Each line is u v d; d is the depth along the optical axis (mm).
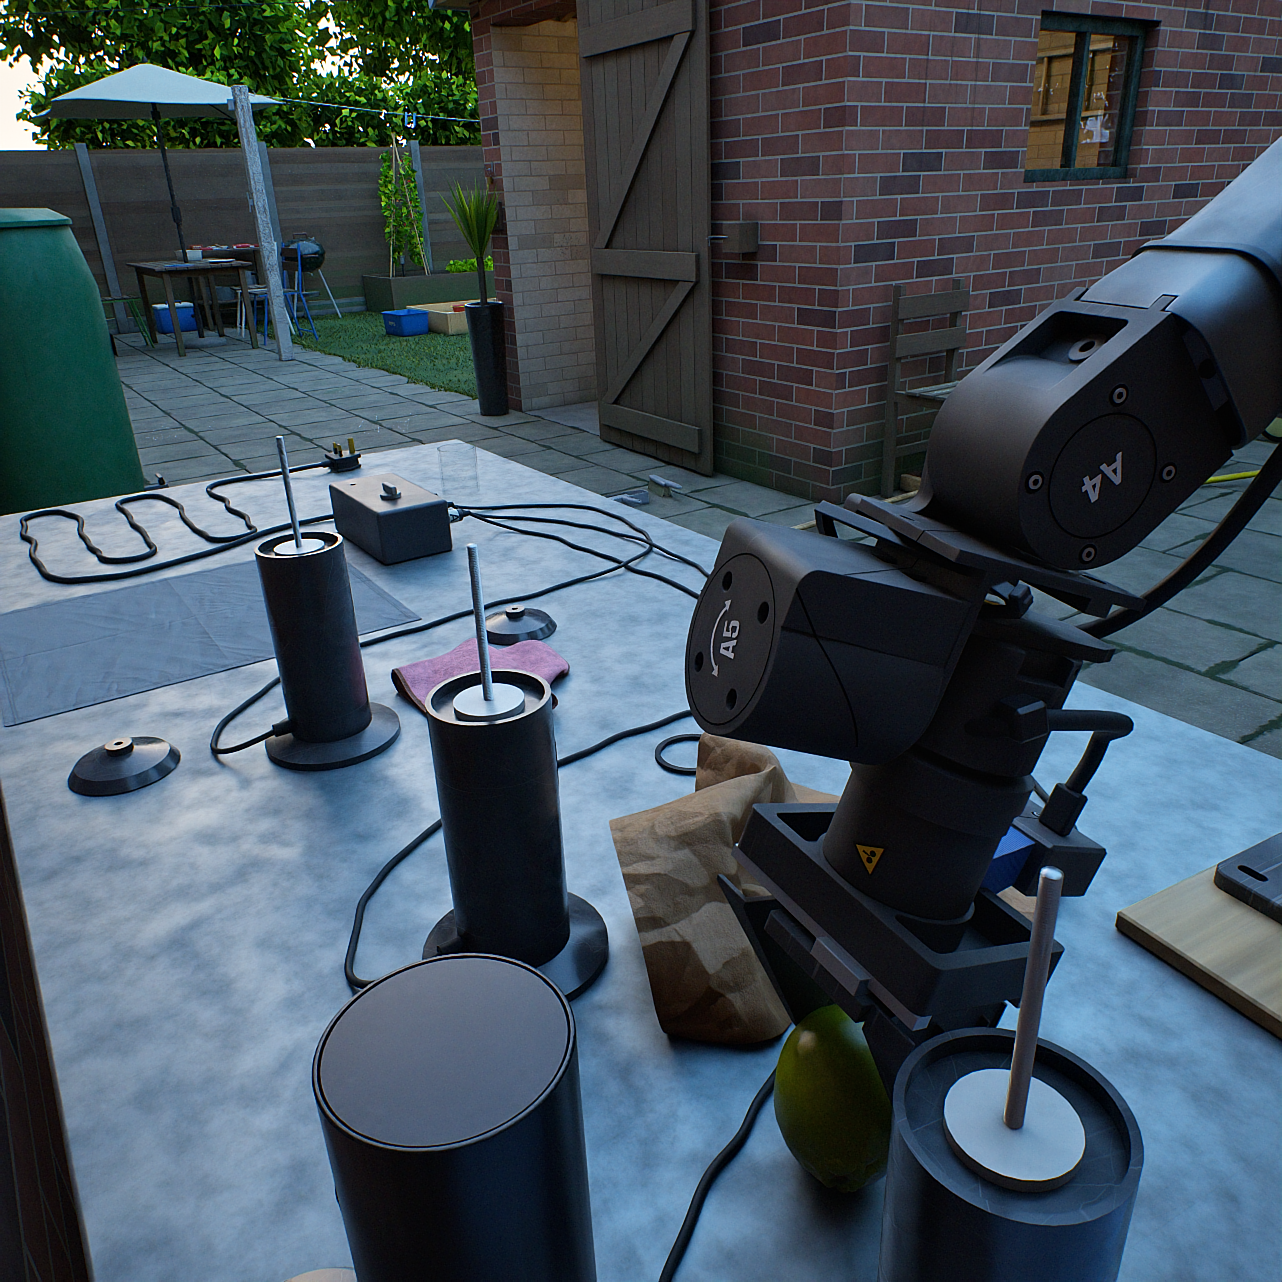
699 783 616
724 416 4472
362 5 13058
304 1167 432
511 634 927
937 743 330
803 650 288
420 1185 211
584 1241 251
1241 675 2576
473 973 255
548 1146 224
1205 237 310
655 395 4715
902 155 3691
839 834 359
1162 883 583
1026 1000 240
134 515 1367
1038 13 3844
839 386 3880
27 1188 607
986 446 311
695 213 4127
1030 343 331
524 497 1380
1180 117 4525
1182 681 2557
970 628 302
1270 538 3515
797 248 3844
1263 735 2299
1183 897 553
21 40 11864
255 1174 429
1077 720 322
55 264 2630
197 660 918
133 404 6773
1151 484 312
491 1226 220
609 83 4412
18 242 2556
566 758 729
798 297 3907
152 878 622
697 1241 395
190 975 542
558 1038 234
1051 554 311
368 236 11802
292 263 9359
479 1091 221
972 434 318
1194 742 726
